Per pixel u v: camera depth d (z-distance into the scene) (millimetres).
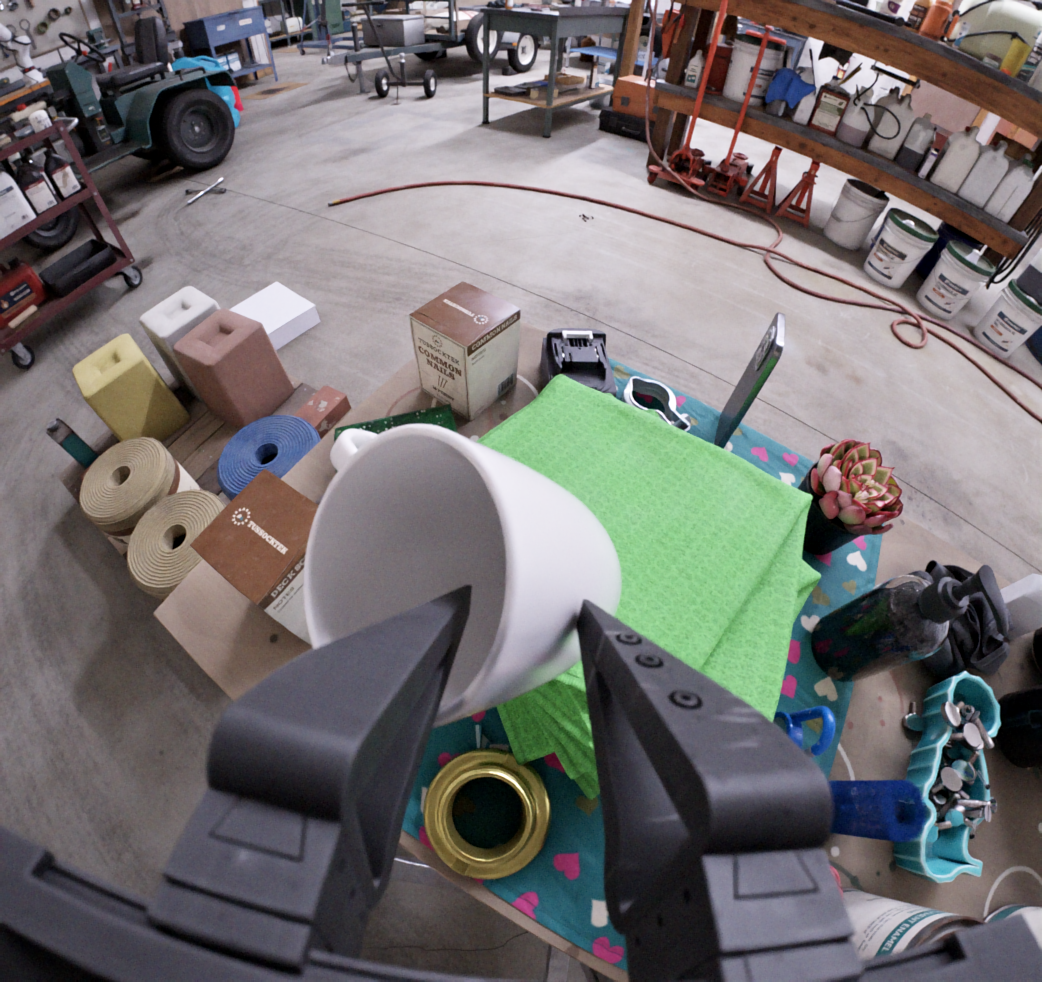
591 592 135
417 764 91
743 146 3381
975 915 263
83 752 870
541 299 1848
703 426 532
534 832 298
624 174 2690
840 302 2065
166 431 1225
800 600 333
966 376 1865
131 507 849
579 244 2119
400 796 80
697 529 343
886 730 356
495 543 211
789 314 1945
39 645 989
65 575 1105
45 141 1345
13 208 1200
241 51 4135
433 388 517
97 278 1642
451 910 800
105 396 1013
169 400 1180
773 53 1922
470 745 342
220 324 1130
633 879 75
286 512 322
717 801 51
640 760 91
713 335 1800
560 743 310
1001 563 1302
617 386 558
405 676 72
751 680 286
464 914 798
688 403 548
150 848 787
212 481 1168
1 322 1466
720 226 2377
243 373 1139
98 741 891
